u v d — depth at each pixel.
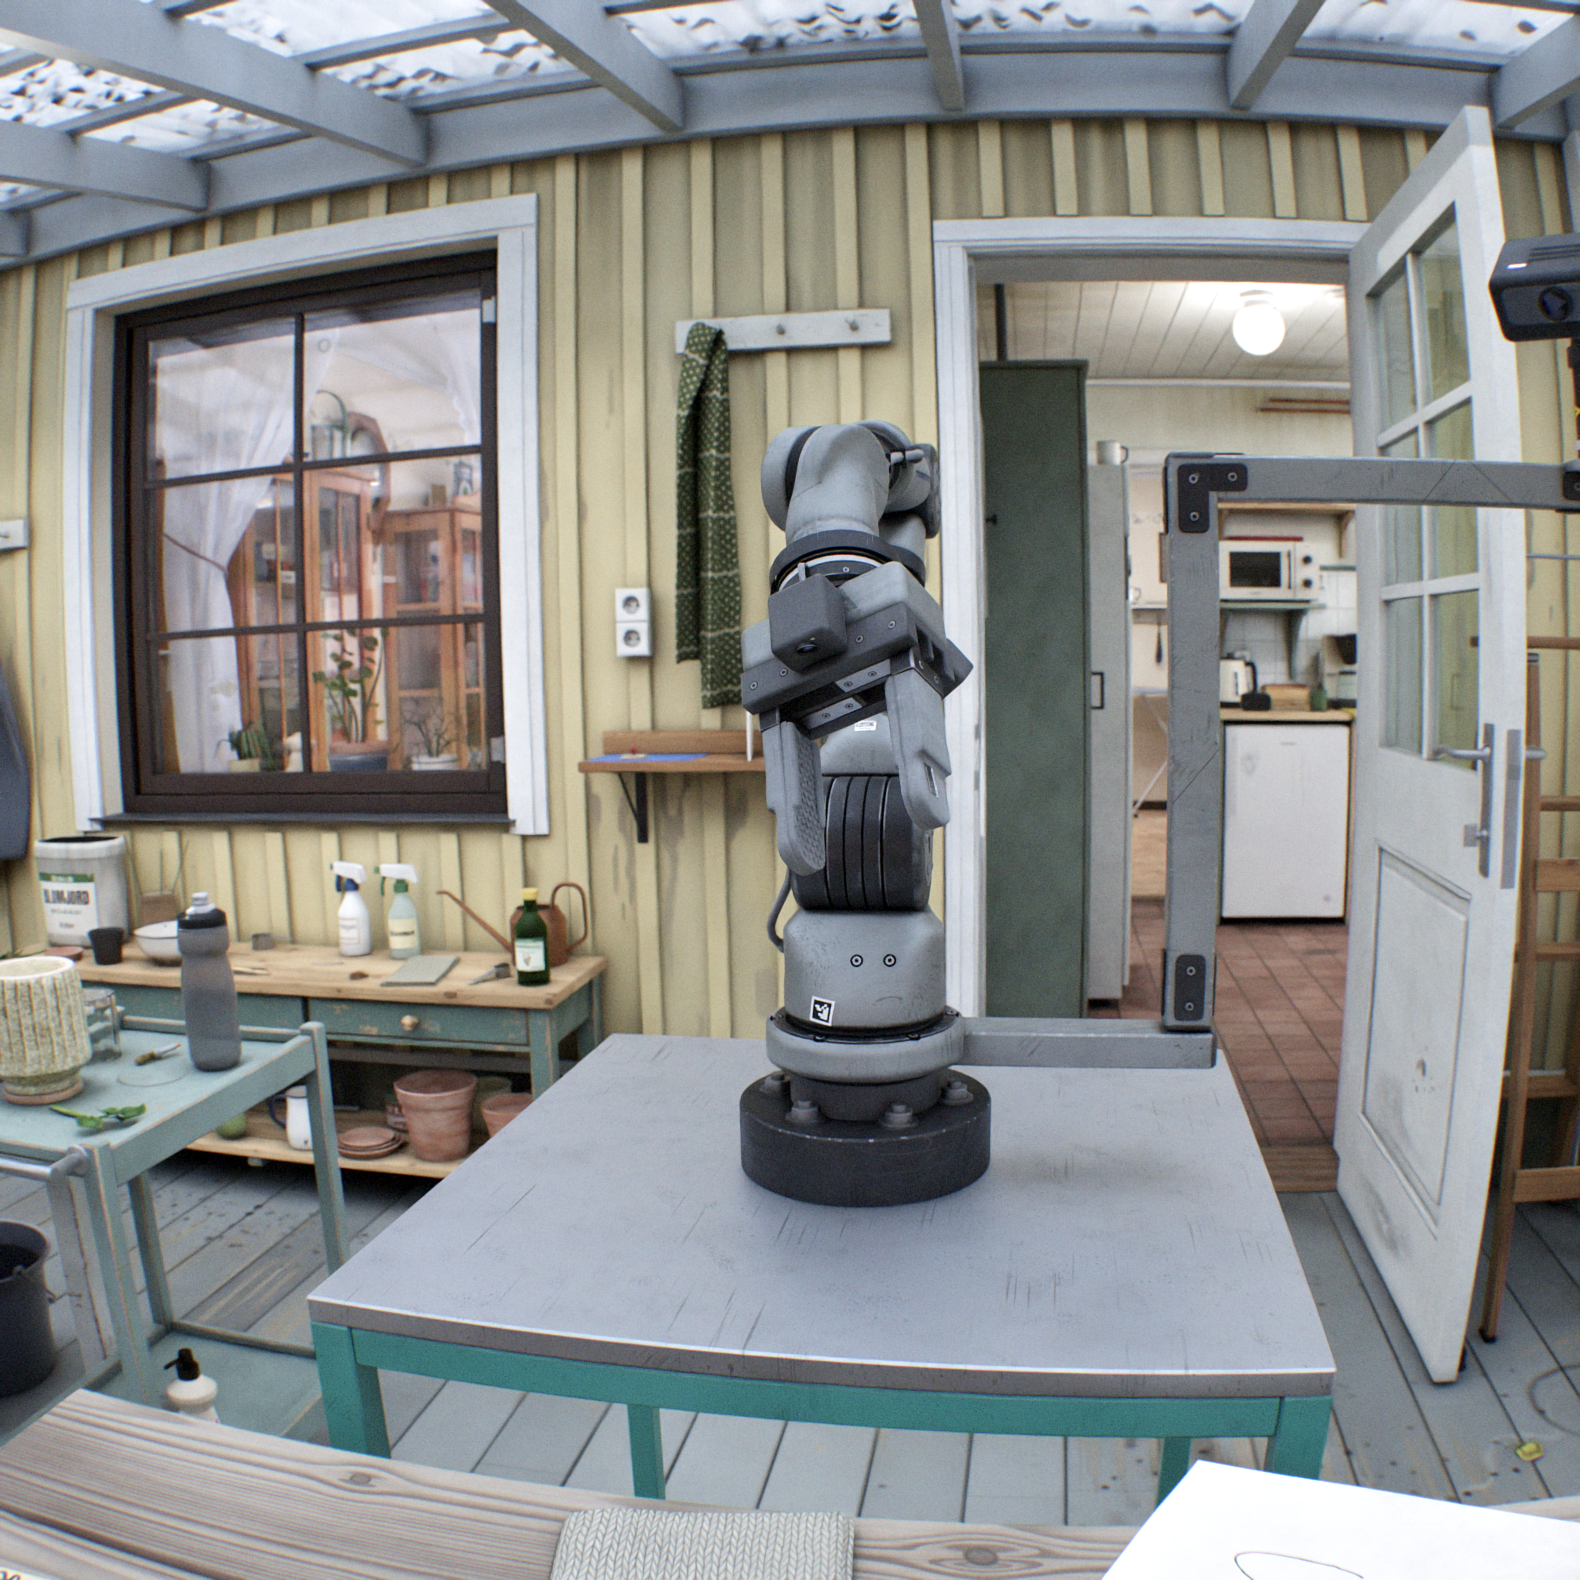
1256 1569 0.460
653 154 2.737
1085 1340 0.640
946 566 2.734
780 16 2.334
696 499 2.735
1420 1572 0.438
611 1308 0.690
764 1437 1.942
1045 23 2.357
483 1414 1.996
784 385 2.739
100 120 2.293
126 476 3.154
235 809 3.192
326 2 1.953
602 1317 0.679
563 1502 0.532
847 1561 0.484
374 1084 3.126
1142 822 8.910
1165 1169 0.859
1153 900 6.176
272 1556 0.476
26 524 3.097
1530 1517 0.458
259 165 2.834
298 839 3.082
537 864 2.981
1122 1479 1.775
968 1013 2.842
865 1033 0.843
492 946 3.025
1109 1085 1.038
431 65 2.423
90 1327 1.857
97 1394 0.588
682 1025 2.969
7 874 3.263
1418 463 0.787
